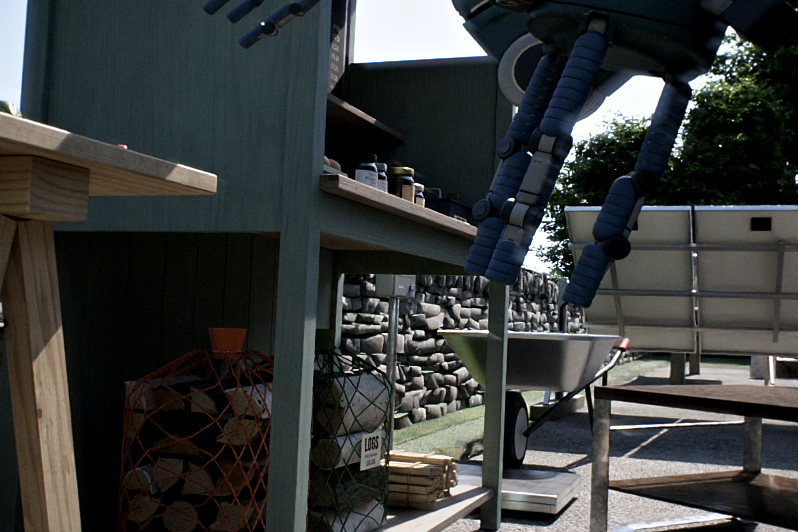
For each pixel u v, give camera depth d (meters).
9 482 1.572
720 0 0.470
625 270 5.914
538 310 8.774
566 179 24.890
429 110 2.752
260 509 1.576
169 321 2.003
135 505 1.631
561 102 0.479
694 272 11.891
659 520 2.675
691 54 0.489
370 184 1.775
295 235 1.438
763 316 5.977
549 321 9.257
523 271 8.256
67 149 0.732
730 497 2.390
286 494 1.414
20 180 0.727
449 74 2.740
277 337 1.436
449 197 2.545
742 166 21.157
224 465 1.586
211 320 2.162
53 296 0.810
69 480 0.835
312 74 1.448
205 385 1.650
